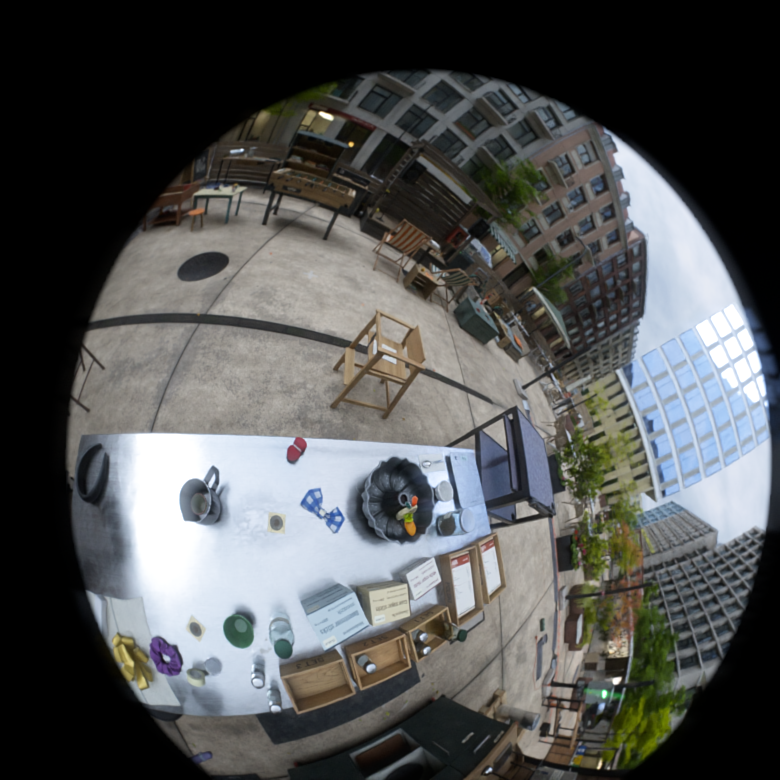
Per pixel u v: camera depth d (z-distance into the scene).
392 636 0.518
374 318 1.353
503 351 5.710
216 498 0.338
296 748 0.492
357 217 3.271
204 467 0.362
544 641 2.781
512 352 5.966
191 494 0.298
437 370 2.840
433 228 3.992
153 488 0.234
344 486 0.632
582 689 1.817
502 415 1.528
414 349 1.469
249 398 1.197
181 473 0.308
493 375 4.279
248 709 0.198
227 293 1.116
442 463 0.947
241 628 0.303
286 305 1.564
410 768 0.553
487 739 0.650
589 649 5.472
